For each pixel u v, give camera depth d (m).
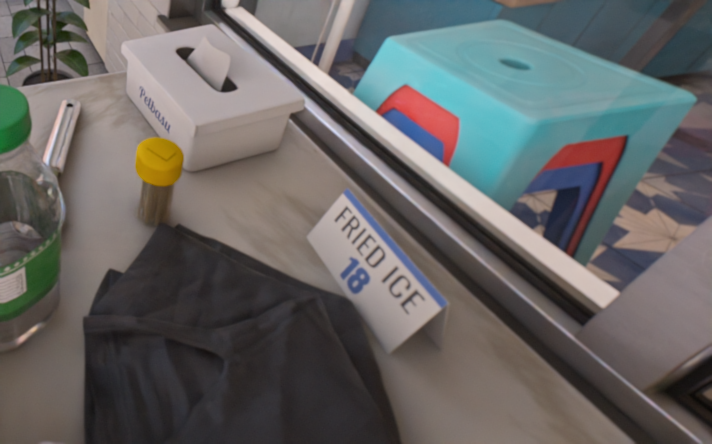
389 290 0.354
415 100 0.980
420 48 0.986
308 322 0.333
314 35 1.862
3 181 0.364
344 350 0.325
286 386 0.311
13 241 0.424
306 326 0.332
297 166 0.492
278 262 0.405
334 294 0.376
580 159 0.887
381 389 0.318
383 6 1.770
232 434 0.297
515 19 1.462
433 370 0.343
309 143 0.519
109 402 0.317
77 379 0.335
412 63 0.973
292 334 0.331
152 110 0.530
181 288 0.376
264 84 0.488
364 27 1.859
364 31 1.861
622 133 0.864
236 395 0.309
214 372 0.321
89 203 0.456
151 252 0.405
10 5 2.429
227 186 0.471
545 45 0.985
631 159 0.905
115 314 0.355
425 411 0.324
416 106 0.979
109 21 1.821
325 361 0.316
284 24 1.798
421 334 0.361
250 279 0.379
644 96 0.855
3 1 2.465
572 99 0.852
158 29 1.393
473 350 0.355
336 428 0.291
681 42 1.675
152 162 0.395
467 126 0.892
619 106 0.836
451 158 0.927
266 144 0.498
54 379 0.335
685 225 1.352
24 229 0.428
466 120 0.893
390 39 1.017
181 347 0.332
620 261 1.261
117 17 1.726
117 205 0.454
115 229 0.432
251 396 0.308
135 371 0.330
